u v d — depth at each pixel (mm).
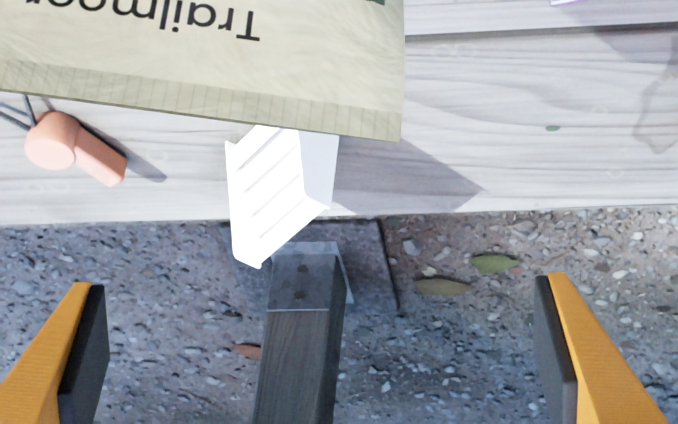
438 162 769
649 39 690
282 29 447
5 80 428
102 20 443
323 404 2052
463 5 683
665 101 721
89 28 441
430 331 2331
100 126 770
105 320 239
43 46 436
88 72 433
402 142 760
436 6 685
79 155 761
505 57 706
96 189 811
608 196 779
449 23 693
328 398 2085
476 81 721
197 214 820
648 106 724
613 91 718
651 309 2237
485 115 739
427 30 697
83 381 219
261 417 2034
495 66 712
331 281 2145
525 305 2257
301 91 437
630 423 194
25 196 821
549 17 685
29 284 2319
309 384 2053
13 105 763
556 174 769
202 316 2345
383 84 442
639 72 707
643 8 676
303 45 446
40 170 802
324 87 439
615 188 774
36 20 441
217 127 763
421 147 761
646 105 724
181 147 777
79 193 815
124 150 783
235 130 763
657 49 694
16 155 794
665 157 752
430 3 684
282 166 737
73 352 220
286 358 2083
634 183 769
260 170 744
